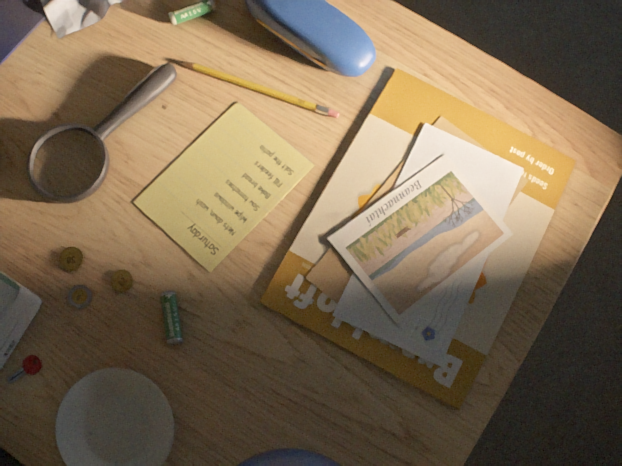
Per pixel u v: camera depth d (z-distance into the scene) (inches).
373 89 29.54
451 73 29.88
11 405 25.46
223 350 26.34
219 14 30.36
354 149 28.57
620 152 29.13
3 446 25.03
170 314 26.06
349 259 27.18
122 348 26.23
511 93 29.72
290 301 26.77
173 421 24.63
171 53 29.75
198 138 28.68
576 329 57.01
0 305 24.08
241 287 27.03
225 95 29.25
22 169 28.09
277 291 26.87
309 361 26.32
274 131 28.86
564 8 65.77
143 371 26.02
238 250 27.43
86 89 29.18
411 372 26.16
